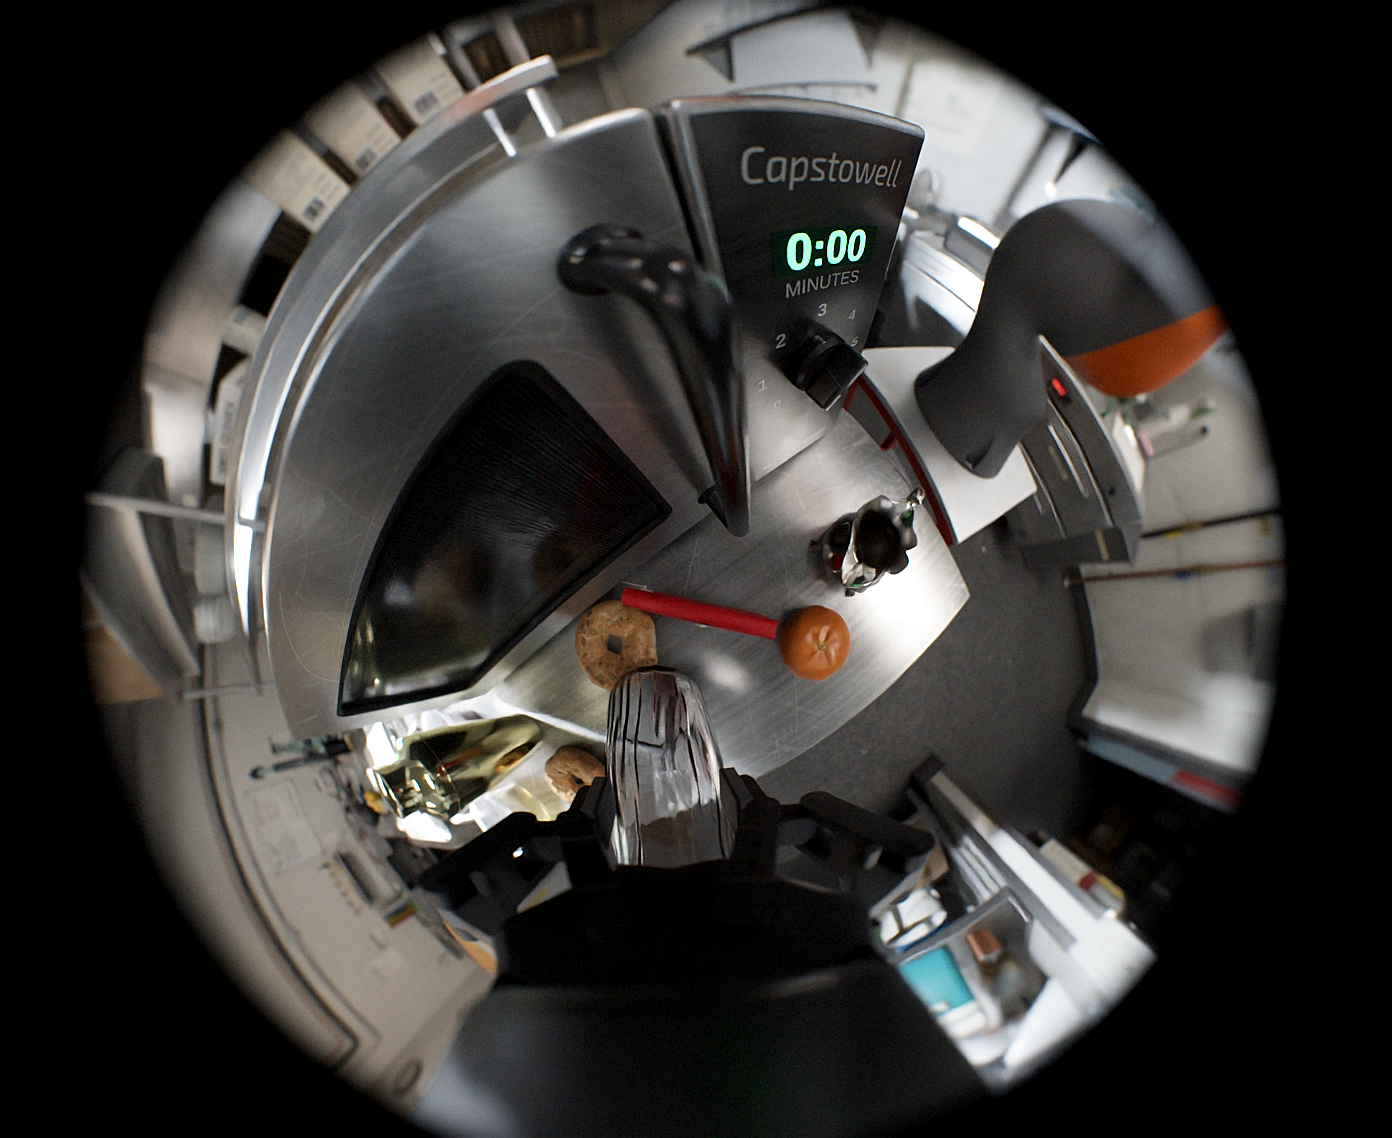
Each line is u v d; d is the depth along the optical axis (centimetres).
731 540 30.1
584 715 32.1
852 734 104.9
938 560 25.3
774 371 13.1
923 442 34.4
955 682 94.4
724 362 5.1
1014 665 83.0
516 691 34.2
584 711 32.1
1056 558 56.4
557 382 7.6
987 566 93.0
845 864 5.2
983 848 26.5
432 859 136.5
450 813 14.5
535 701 33.5
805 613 24.7
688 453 16.7
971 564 95.9
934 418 32.0
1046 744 62.2
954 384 24.1
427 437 5.7
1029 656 79.4
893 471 26.9
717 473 11.3
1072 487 29.3
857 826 5.7
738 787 10.5
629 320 6.7
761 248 5.0
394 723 39.5
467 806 17.0
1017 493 28.6
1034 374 9.8
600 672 29.5
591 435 11.0
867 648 26.7
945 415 29.3
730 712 29.1
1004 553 89.6
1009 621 86.7
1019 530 74.5
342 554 5.2
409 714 19.4
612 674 28.9
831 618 23.5
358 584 6.7
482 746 22.4
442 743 18.3
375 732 45.5
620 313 6.3
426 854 139.3
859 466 27.8
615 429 11.4
